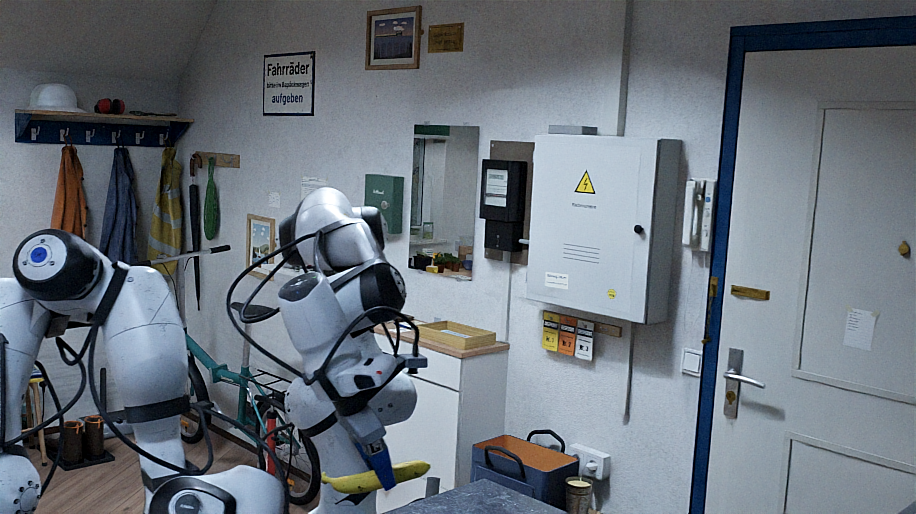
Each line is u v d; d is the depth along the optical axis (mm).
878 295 2372
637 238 2773
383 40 3791
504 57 3306
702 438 2776
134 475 4359
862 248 2396
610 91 2920
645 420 2943
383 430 1315
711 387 2744
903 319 2330
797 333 2534
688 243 2709
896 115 2315
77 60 4667
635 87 2901
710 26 2696
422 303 3712
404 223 3767
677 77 2787
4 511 1175
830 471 2492
